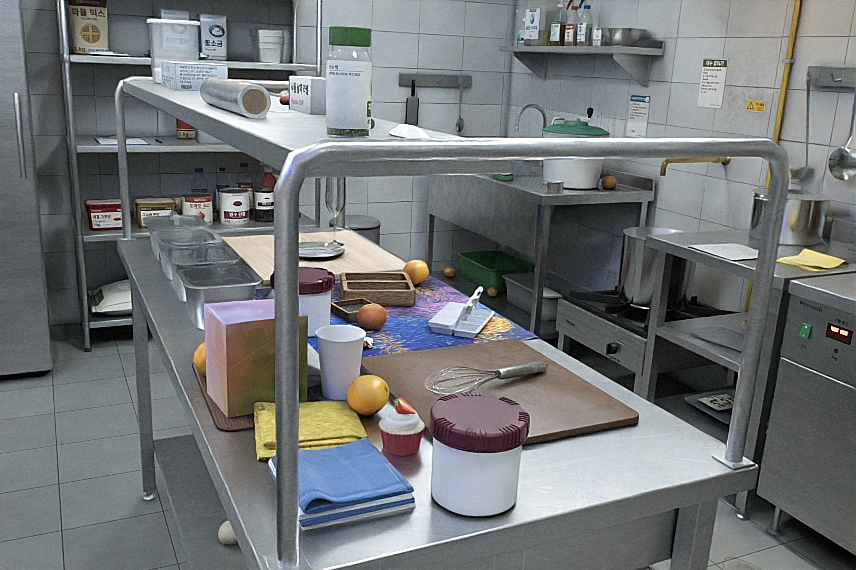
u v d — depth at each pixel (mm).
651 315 2995
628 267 3383
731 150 1012
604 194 3750
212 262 1799
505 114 5061
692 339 2855
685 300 3366
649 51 3735
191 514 2203
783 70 3179
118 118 2308
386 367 1462
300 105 1313
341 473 1058
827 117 3018
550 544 1145
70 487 2682
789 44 3114
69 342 3992
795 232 2842
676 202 3775
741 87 3375
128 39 4016
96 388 3469
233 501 1027
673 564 1259
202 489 2331
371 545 948
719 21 3455
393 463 1143
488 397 1082
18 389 3423
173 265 1819
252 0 4222
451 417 1016
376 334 1674
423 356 1525
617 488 1103
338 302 1808
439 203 4569
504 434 979
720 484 1158
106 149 3672
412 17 4627
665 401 3108
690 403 3041
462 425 995
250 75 4320
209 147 3869
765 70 3257
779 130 3204
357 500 994
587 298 3581
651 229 3567
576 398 1363
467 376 1437
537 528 1023
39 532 2427
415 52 4691
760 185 3325
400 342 1633
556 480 1117
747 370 1145
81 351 3882
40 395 3374
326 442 1171
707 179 3588
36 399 3335
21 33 3150
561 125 3853
